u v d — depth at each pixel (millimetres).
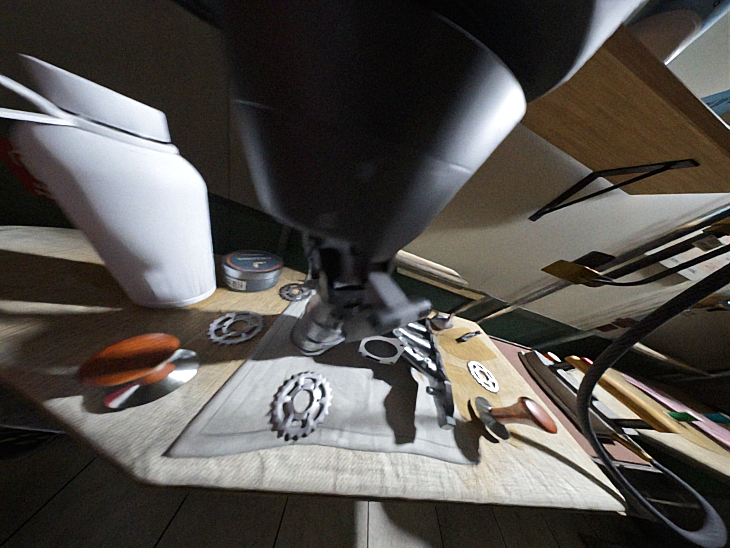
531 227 433
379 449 170
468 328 487
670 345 749
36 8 260
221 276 295
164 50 279
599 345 799
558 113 253
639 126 223
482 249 490
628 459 304
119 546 386
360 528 529
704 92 262
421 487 159
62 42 282
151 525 418
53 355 143
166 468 118
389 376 249
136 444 121
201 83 302
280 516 495
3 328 146
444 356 338
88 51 287
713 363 825
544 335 779
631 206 380
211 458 128
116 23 264
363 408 198
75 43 282
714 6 166
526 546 632
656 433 385
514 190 378
